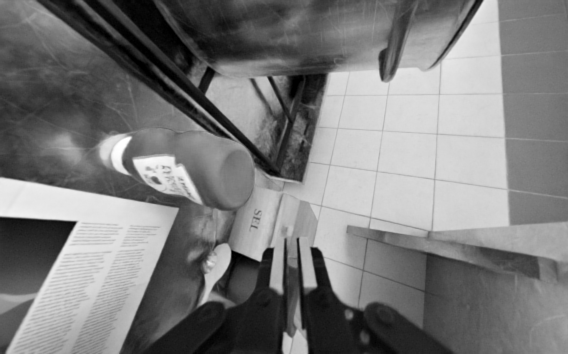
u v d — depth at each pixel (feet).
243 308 0.221
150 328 0.869
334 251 1.779
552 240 0.617
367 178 1.905
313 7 0.526
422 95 2.002
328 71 0.852
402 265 1.569
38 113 0.477
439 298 1.232
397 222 1.686
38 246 0.511
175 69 0.789
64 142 0.526
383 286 1.565
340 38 0.597
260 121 1.721
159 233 0.835
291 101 2.332
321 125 2.303
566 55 1.682
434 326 1.235
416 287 1.491
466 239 1.058
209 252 1.095
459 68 1.966
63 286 0.570
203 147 0.430
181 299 1.016
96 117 0.580
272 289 0.227
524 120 1.624
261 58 0.775
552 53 1.725
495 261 0.710
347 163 2.028
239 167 0.490
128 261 0.733
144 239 0.777
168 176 0.503
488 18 2.045
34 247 0.505
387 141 1.963
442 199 1.630
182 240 0.960
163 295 0.907
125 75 0.632
